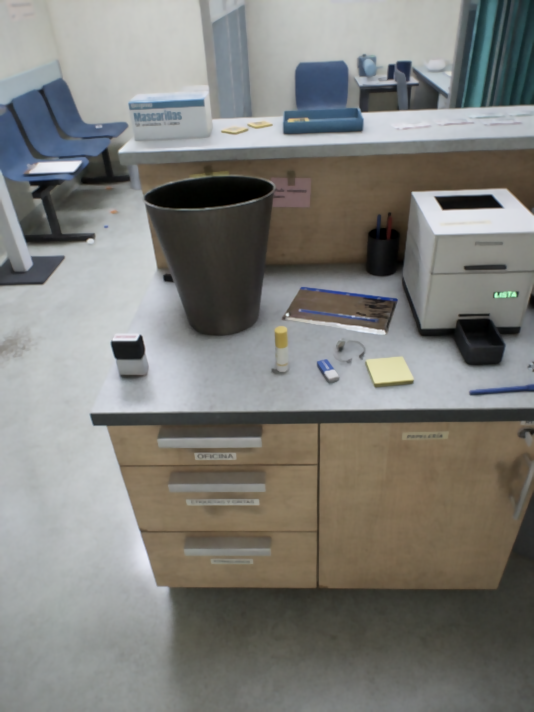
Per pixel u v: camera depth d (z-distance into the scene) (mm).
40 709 1248
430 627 1360
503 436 1012
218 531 1222
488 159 1269
